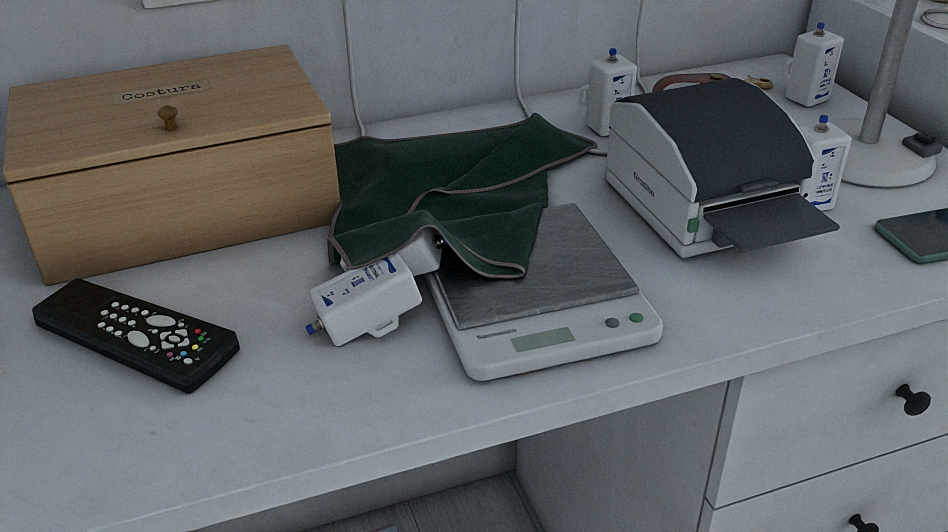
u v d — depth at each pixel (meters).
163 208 0.859
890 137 1.038
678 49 1.255
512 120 1.135
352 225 0.934
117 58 1.001
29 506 0.641
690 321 0.800
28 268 0.884
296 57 1.071
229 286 0.854
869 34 1.178
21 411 0.720
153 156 0.830
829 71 1.134
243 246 0.910
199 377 0.733
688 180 0.827
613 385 0.734
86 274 0.866
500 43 1.154
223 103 0.892
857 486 0.997
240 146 0.854
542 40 1.173
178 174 0.846
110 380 0.748
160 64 0.976
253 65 0.970
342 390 0.734
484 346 0.743
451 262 0.831
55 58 0.978
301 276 0.866
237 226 0.900
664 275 0.858
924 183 0.991
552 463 1.401
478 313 0.768
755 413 0.849
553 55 1.191
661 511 1.042
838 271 0.859
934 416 0.969
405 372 0.751
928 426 0.977
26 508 0.639
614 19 1.192
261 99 0.899
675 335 0.785
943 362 0.914
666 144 0.852
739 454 0.879
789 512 0.977
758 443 0.880
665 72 1.269
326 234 0.926
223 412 0.715
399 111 1.159
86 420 0.710
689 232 0.848
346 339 0.775
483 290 0.795
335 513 1.531
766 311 0.810
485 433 0.708
